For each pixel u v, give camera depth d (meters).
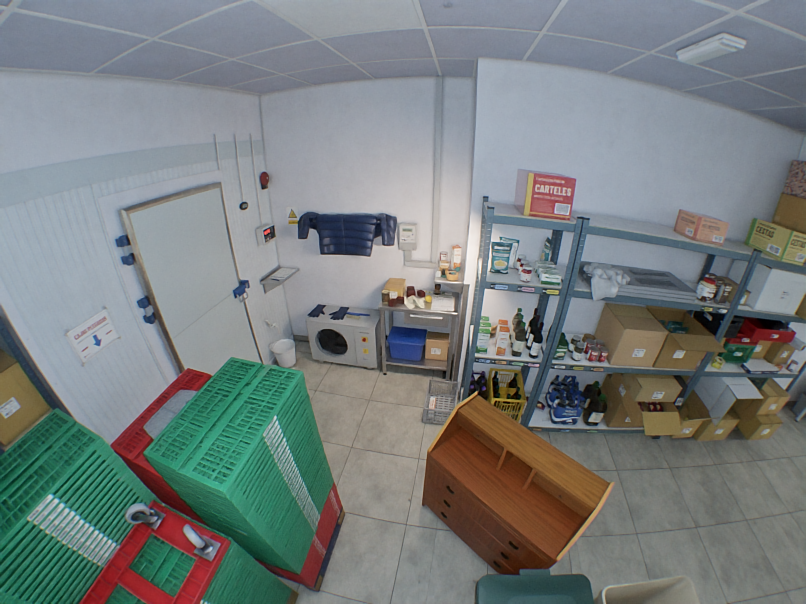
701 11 0.571
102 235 1.328
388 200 2.860
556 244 2.110
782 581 0.946
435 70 2.044
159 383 1.840
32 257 0.935
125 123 1.311
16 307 0.872
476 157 1.983
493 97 1.761
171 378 1.953
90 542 0.606
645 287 1.712
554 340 2.037
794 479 1.529
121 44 0.830
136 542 0.750
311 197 2.977
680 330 2.035
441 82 2.222
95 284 1.319
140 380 1.672
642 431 2.314
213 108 2.005
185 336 2.026
